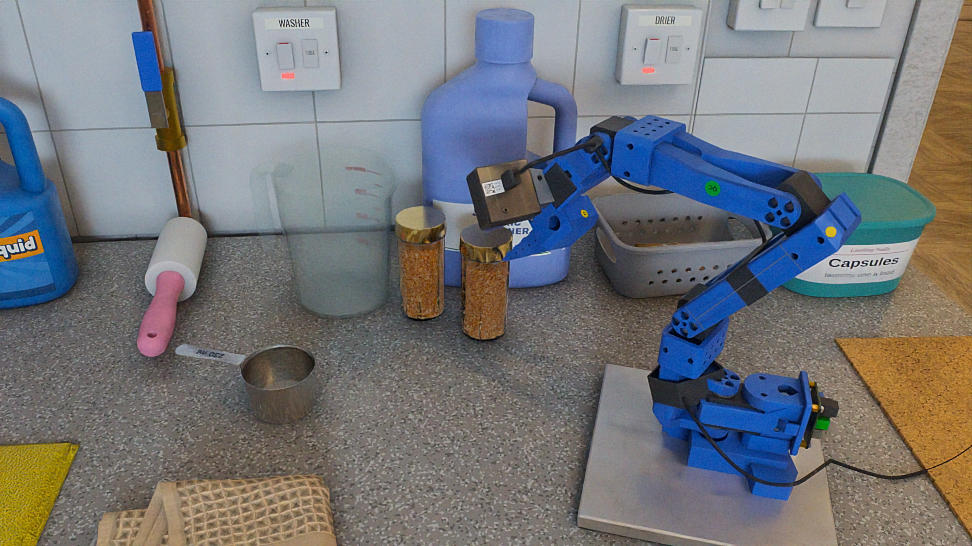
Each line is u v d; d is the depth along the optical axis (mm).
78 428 644
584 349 755
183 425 651
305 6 814
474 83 741
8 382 692
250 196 921
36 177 760
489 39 722
